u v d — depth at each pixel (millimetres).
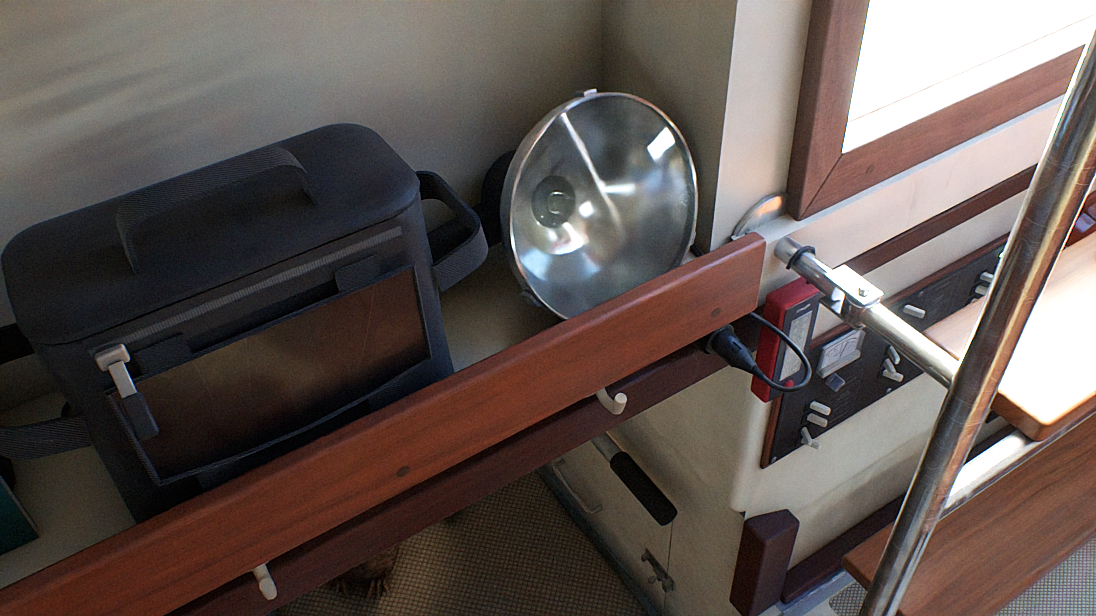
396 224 559
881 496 1422
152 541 554
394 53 721
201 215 545
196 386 538
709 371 911
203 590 605
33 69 585
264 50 661
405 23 711
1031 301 613
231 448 583
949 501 813
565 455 1784
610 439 1441
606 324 679
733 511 1263
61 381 506
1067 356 886
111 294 497
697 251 815
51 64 589
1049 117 967
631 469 1391
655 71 776
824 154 790
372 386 621
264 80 675
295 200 552
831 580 1381
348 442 601
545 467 1928
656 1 736
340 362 588
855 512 1398
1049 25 973
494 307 780
